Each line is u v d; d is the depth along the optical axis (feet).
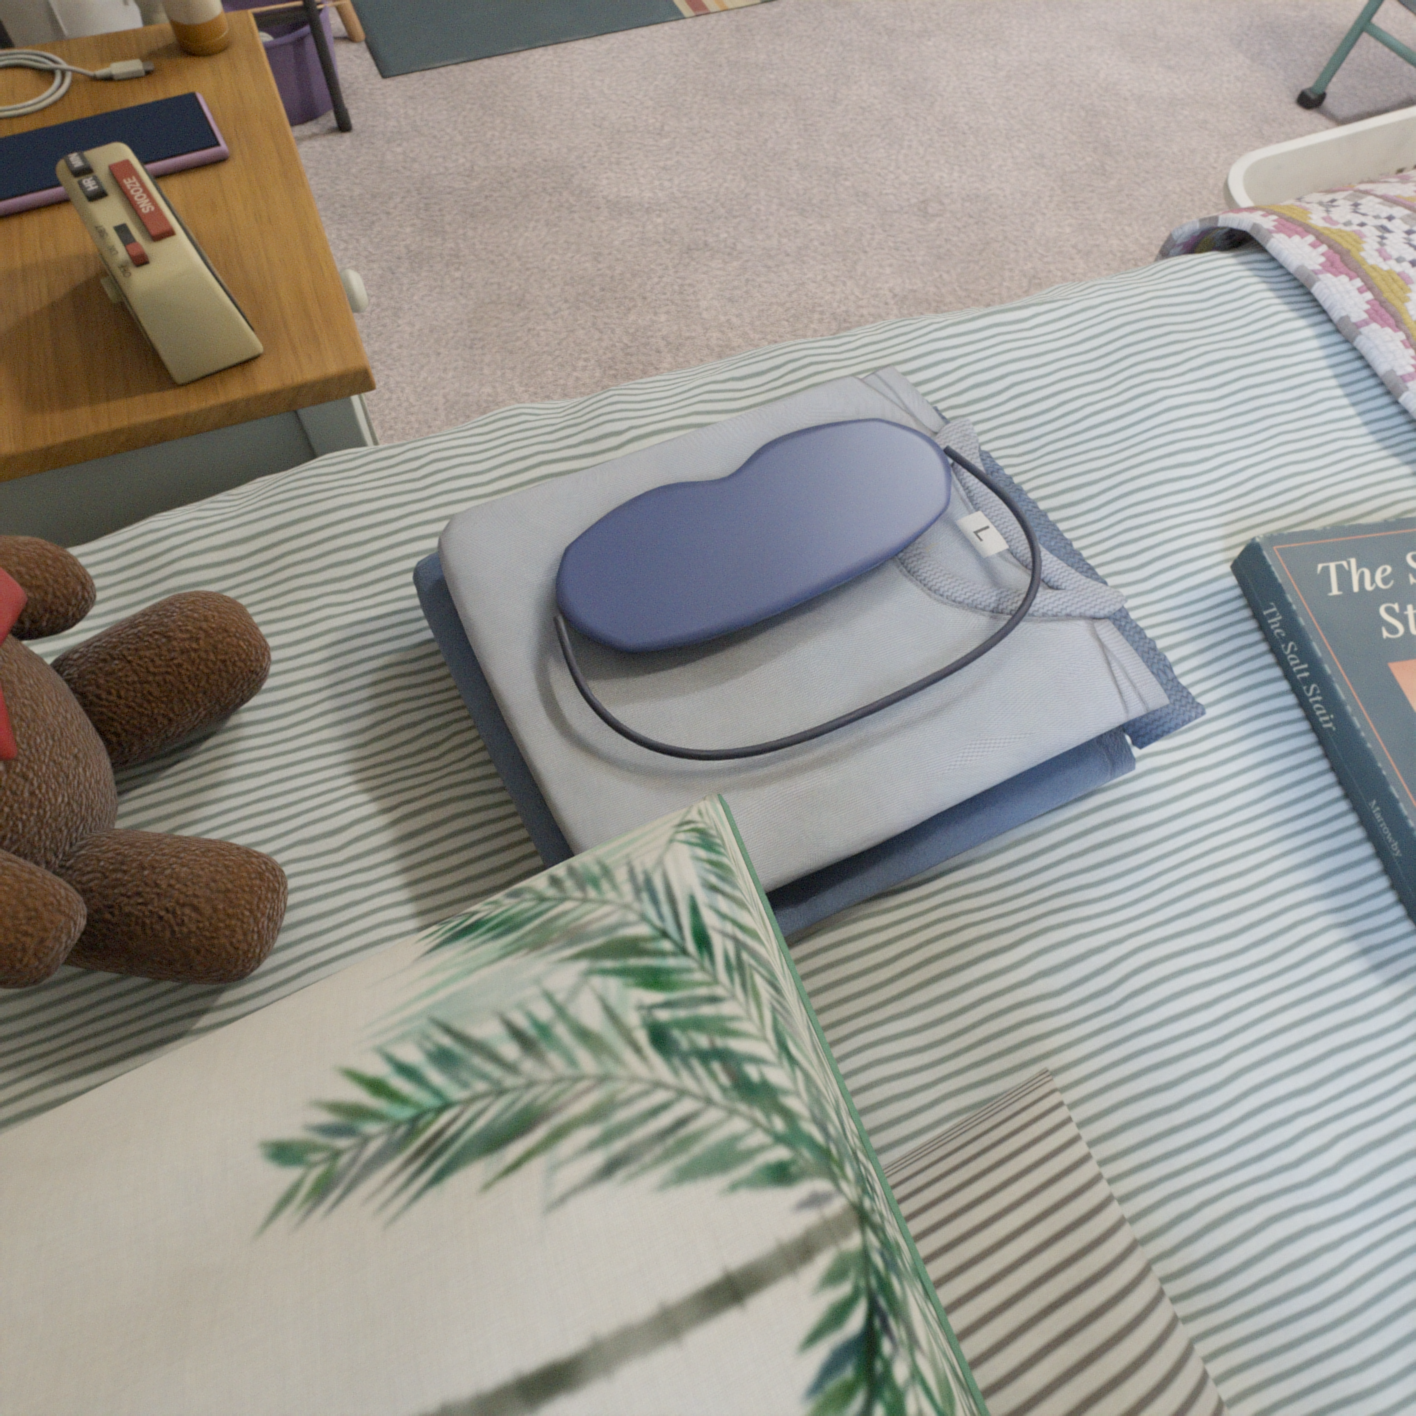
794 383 1.906
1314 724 1.559
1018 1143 1.057
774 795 1.305
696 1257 0.533
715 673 1.413
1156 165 5.468
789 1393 0.497
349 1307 0.510
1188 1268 1.225
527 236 5.027
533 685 1.386
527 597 1.439
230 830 1.464
